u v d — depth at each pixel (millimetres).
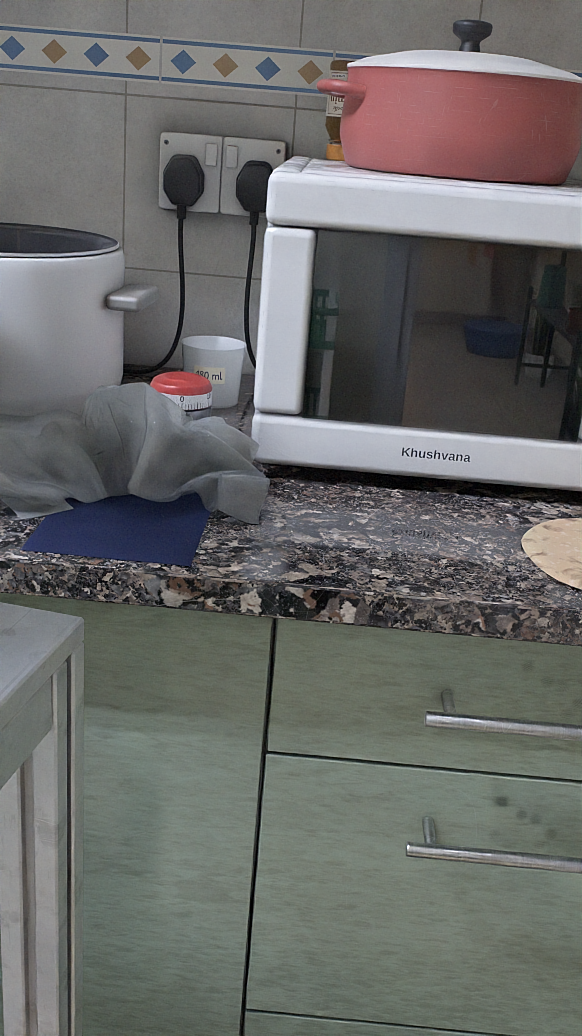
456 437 913
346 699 812
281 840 865
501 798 838
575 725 767
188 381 1005
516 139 890
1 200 1253
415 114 892
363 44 1169
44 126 1219
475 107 877
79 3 1169
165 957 918
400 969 909
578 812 839
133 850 876
